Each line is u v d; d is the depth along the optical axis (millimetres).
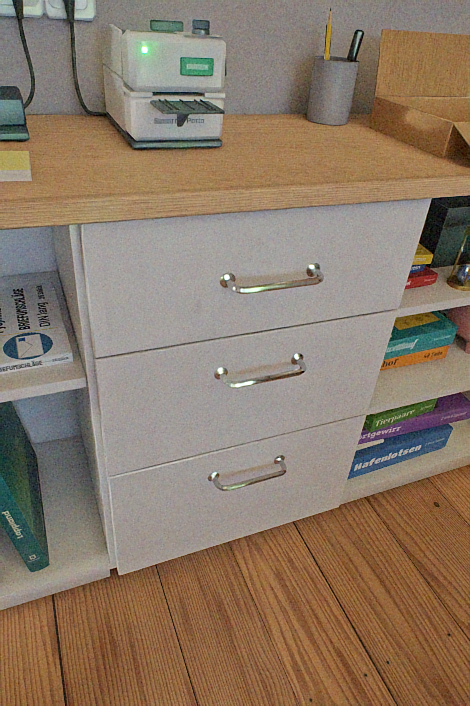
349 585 1060
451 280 969
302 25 912
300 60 946
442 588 1070
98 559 960
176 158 670
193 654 929
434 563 1117
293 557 1103
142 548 932
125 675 893
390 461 1191
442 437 1230
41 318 795
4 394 681
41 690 865
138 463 800
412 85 911
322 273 694
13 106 672
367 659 944
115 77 708
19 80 800
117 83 702
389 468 1202
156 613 984
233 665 919
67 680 880
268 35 900
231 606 1006
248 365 769
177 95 675
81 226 555
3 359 705
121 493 825
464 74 942
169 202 563
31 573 928
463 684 922
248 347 748
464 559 1130
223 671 910
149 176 601
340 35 947
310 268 702
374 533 1168
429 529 1188
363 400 929
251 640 956
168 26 663
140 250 596
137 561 949
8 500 807
